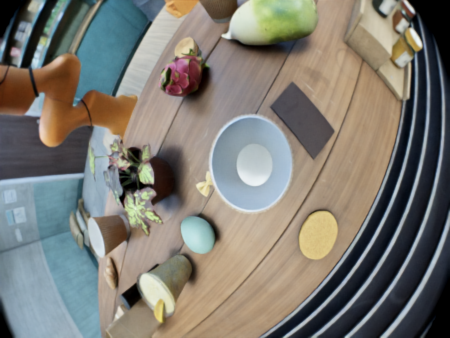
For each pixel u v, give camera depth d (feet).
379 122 0.580
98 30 2.814
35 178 3.463
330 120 0.721
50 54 2.047
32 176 3.267
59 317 2.615
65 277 4.466
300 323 0.952
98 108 1.157
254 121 0.563
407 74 0.314
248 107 0.879
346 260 0.960
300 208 0.824
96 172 6.147
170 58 1.030
